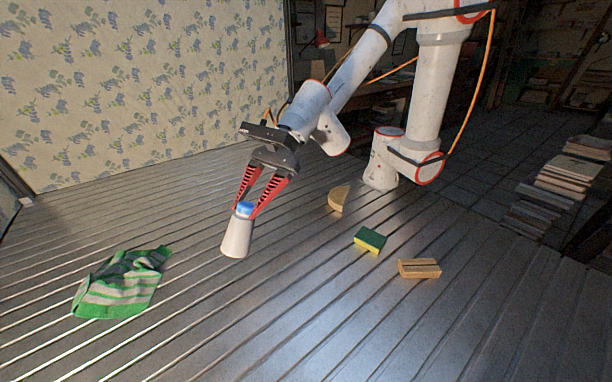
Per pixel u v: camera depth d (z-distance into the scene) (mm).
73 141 877
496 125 3553
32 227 725
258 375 393
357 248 628
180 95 1024
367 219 728
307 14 2100
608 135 1948
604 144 1051
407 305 491
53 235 692
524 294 508
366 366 401
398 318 469
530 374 388
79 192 892
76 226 725
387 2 559
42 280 560
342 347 427
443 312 478
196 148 1174
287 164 442
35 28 708
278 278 553
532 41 4418
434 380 383
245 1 1013
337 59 2547
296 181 935
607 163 2004
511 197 1963
